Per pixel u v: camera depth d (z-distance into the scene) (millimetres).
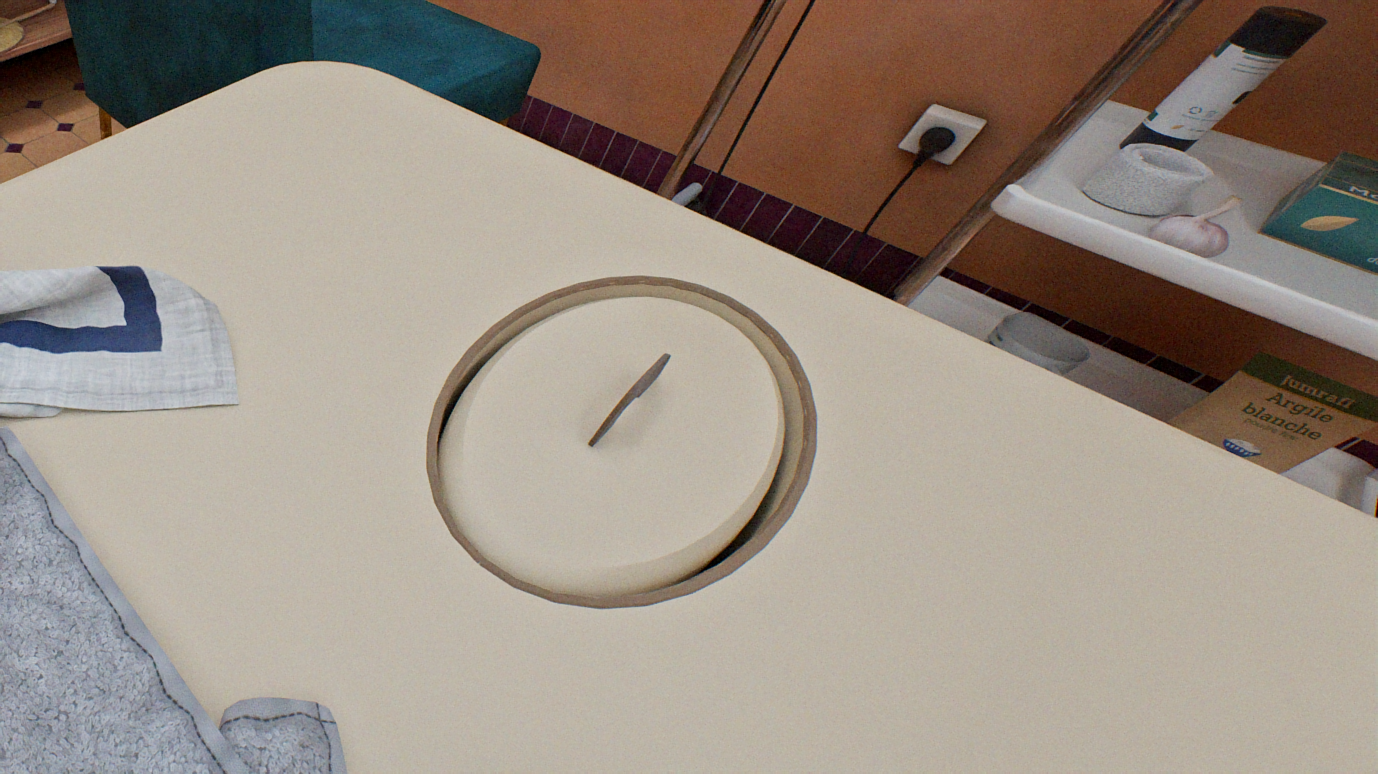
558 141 1751
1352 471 983
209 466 308
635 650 252
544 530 286
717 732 234
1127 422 319
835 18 1267
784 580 269
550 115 1739
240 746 218
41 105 1954
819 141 1359
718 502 293
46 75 2075
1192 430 974
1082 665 247
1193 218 812
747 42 1137
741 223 1519
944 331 360
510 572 280
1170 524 283
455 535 283
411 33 1163
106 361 348
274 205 440
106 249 412
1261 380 920
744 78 1408
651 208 433
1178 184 844
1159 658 248
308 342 359
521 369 345
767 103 1396
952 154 1196
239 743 218
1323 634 253
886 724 235
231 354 350
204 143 491
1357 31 897
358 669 249
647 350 353
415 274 394
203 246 413
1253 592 264
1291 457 922
